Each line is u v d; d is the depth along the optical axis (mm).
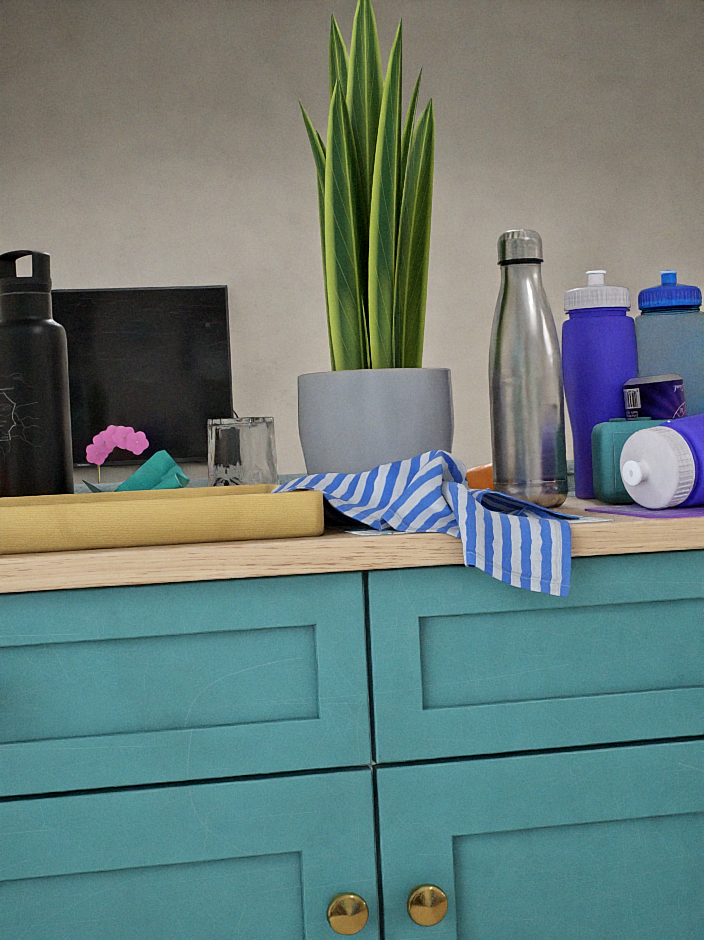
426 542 1166
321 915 1169
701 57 5411
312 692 1173
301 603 1163
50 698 1135
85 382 4896
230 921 1163
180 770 1147
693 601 1233
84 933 1142
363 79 1453
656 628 1227
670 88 5390
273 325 5127
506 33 5271
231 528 1169
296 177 5136
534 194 5298
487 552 1149
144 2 5031
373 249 1430
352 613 1171
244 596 1154
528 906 1209
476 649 1198
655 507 1284
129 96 5025
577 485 1600
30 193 4967
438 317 5237
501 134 5272
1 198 4950
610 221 5353
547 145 5305
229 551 1137
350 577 1170
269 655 1166
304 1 5134
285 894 1171
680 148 5400
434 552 1167
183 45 5058
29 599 1124
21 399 1456
